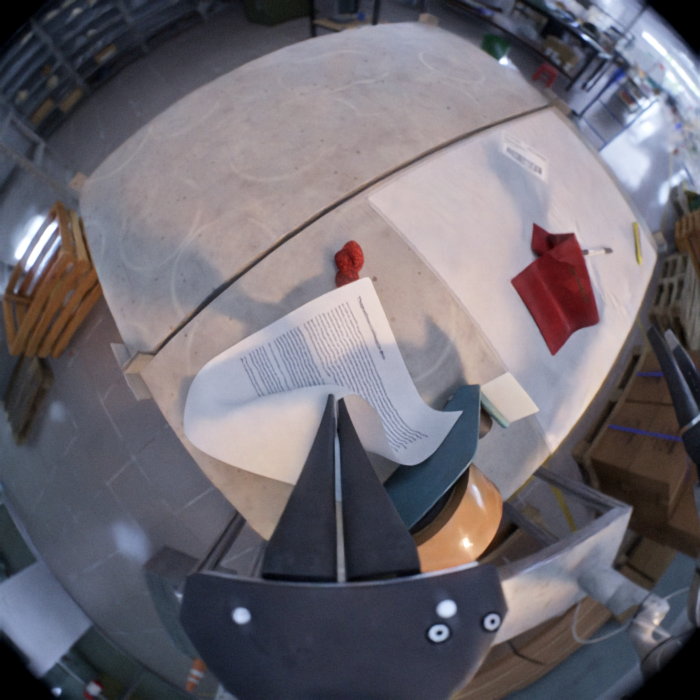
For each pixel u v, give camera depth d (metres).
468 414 0.219
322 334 0.270
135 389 0.260
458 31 1.634
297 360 0.276
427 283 0.301
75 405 1.243
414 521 0.159
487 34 1.158
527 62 1.634
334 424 0.173
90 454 1.223
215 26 1.583
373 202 0.306
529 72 1.602
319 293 0.297
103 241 0.297
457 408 0.245
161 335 0.289
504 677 0.419
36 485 1.153
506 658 0.450
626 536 1.239
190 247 0.298
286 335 0.280
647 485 0.676
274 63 0.330
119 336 1.289
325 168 0.309
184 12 1.250
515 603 0.352
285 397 0.230
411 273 0.301
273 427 0.226
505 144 0.322
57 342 1.125
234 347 0.289
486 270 0.303
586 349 0.300
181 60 1.503
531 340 0.299
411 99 0.325
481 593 0.056
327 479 0.120
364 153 0.313
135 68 1.516
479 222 0.308
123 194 0.303
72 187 0.288
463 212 0.308
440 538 0.139
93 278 1.037
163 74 1.482
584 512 1.266
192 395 0.266
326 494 0.111
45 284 0.753
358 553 0.082
